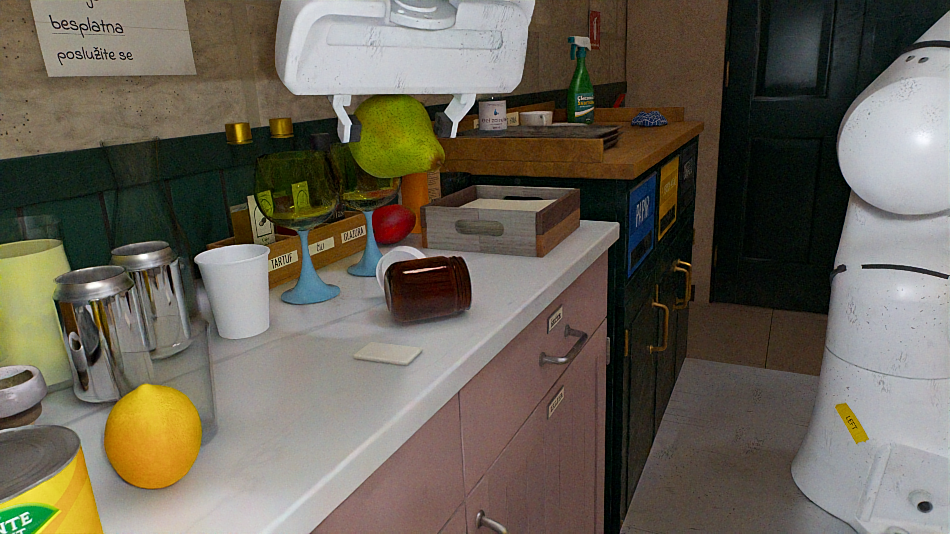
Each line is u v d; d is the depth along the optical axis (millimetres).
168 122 893
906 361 520
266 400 574
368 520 548
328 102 1187
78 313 547
